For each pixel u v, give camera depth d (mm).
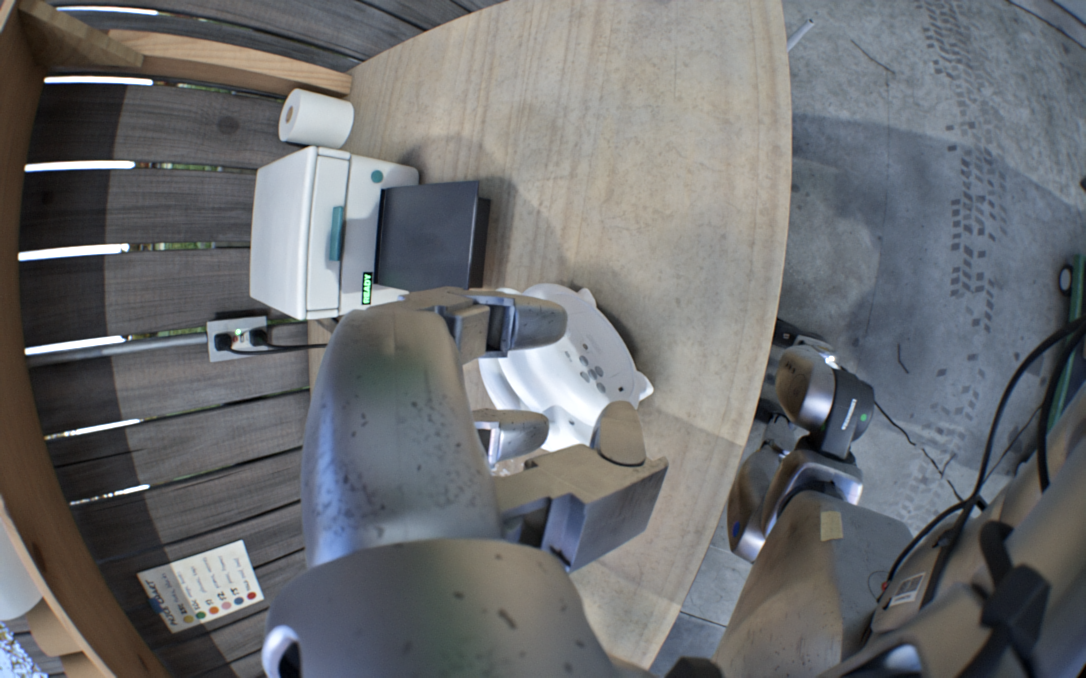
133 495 428
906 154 702
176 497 504
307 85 525
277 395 696
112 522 380
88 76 248
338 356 80
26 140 175
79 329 342
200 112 445
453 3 802
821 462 367
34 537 142
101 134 307
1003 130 444
